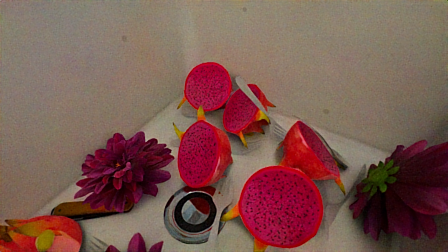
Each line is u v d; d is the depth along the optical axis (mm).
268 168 285
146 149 394
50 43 288
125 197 328
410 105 358
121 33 364
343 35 351
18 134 289
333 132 448
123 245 310
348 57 364
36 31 272
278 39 404
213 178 317
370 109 391
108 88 374
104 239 316
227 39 453
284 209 280
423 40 308
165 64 465
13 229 270
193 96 464
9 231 249
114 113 399
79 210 334
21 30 260
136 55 400
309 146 315
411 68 332
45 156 324
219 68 452
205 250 291
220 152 312
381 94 370
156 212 342
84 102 348
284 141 354
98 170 337
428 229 238
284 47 406
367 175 365
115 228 326
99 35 336
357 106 399
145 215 339
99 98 366
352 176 386
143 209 346
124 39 372
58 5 283
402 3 299
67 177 361
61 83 313
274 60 428
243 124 407
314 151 317
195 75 466
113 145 372
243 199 290
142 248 257
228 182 378
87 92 347
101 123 383
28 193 320
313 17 358
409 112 364
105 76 364
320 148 354
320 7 346
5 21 247
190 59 516
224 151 319
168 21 438
